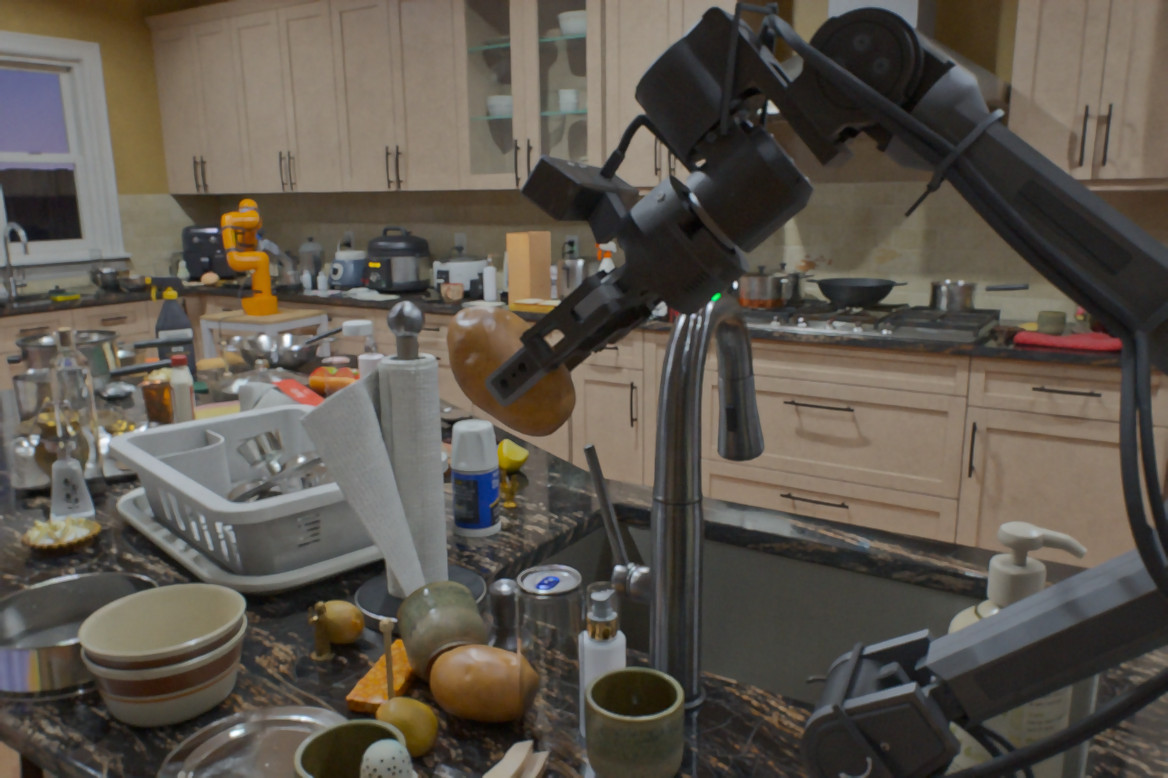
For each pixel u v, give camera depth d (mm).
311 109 4523
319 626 947
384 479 968
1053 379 2671
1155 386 2533
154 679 802
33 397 1974
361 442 955
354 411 955
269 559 1110
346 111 4385
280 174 4679
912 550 1216
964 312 3161
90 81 4826
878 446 2997
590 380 3578
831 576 1245
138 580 1032
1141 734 804
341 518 1164
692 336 802
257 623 1036
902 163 483
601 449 3614
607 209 549
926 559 1186
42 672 876
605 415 3572
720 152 511
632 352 3447
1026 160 446
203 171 5073
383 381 995
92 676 823
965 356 2785
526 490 1481
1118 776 748
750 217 510
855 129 525
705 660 1381
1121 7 2628
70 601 1034
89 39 4810
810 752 544
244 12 4637
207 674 831
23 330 4087
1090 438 2640
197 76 4940
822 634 1267
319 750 692
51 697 884
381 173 4349
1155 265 431
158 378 2326
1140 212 2971
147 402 1906
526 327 598
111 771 773
